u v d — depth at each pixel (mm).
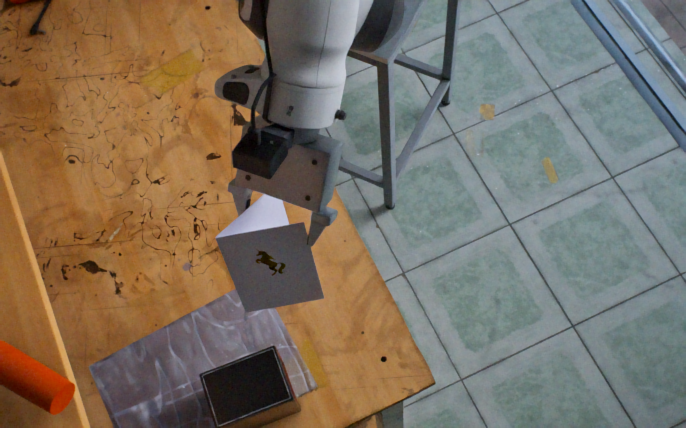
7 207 791
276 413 1029
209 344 1114
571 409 1873
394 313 1114
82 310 1148
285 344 1107
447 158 2167
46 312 743
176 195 1214
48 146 1265
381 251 2069
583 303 1976
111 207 1213
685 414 1851
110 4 1375
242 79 845
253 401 1002
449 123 2211
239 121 1260
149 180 1228
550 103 2215
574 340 1939
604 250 2029
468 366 1931
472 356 1940
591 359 1918
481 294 2003
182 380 1096
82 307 1150
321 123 842
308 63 806
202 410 1077
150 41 1337
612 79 2233
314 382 1082
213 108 1274
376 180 2006
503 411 1882
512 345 1945
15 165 1255
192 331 1124
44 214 1216
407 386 1072
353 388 1075
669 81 2218
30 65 1333
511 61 2280
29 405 708
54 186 1235
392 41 1520
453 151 2174
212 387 1013
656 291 1976
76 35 1352
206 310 1135
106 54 1332
